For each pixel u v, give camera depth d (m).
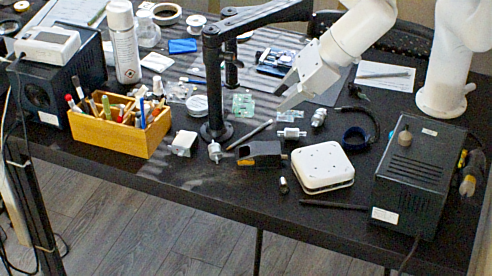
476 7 1.427
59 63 1.545
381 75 1.762
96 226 2.381
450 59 1.543
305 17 1.547
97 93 1.654
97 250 2.302
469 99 1.694
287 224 1.420
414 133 1.380
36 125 1.651
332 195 1.462
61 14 2.026
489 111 1.658
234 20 1.451
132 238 2.339
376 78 1.763
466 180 1.260
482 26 1.399
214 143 1.547
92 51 1.659
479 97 1.699
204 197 1.473
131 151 1.560
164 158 1.557
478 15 1.388
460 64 1.550
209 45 1.428
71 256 2.284
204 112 1.654
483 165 1.364
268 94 1.722
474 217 1.407
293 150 1.568
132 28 1.664
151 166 1.538
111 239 2.337
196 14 2.007
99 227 2.378
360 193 1.465
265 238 2.329
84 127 1.566
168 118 1.609
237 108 1.681
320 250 2.286
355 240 1.370
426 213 1.310
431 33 1.816
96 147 1.588
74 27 1.678
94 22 1.988
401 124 1.401
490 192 2.320
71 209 2.442
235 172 1.520
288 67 1.778
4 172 1.685
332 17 1.901
